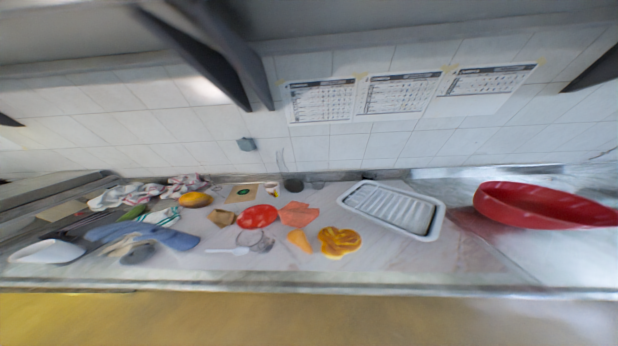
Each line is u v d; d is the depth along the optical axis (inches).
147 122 24.43
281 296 35.94
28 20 10.03
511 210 16.83
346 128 24.67
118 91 20.67
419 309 32.21
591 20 13.61
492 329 28.82
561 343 26.72
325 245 17.14
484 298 33.30
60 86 20.28
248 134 25.95
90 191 31.70
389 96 20.50
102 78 19.42
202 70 12.76
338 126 24.40
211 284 14.84
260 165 32.28
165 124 24.66
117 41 13.47
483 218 20.96
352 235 17.82
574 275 13.85
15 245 21.43
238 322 31.98
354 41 15.02
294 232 18.07
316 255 17.20
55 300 38.04
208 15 8.46
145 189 32.05
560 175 30.43
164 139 27.13
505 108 21.60
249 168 33.13
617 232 17.70
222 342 29.34
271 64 17.91
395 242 18.17
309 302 34.51
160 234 13.99
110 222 24.78
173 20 11.00
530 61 17.21
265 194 30.26
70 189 28.53
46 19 10.04
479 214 21.71
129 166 33.28
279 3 9.93
